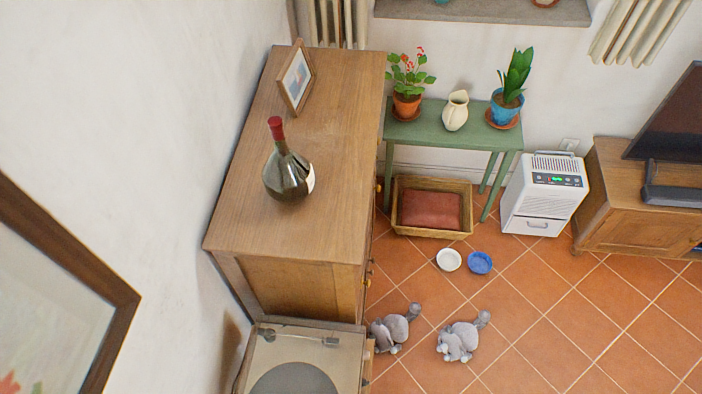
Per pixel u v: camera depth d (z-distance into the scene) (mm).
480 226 2664
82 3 695
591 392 2141
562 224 2460
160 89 934
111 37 768
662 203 2038
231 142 1357
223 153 1302
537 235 2621
